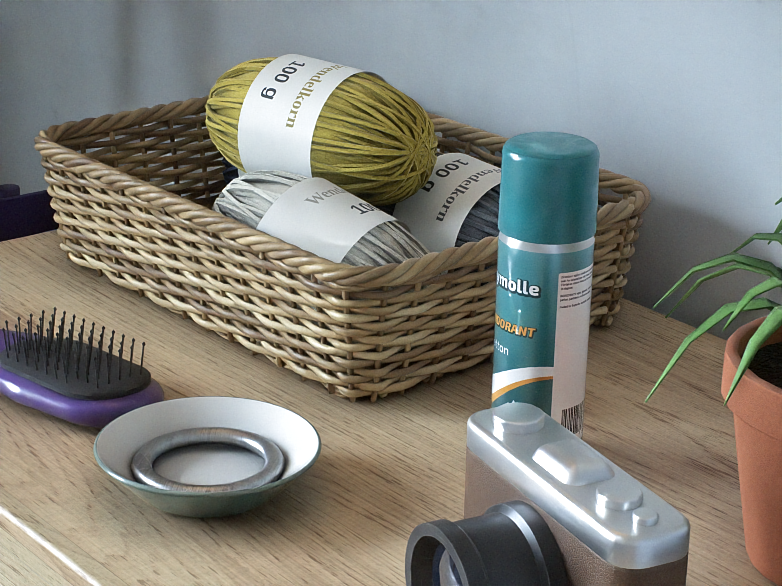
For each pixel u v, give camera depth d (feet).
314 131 3.508
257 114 3.570
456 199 3.541
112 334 3.256
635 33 3.701
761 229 3.551
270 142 3.556
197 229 3.434
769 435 2.581
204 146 4.129
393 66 4.328
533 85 3.967
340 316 3.176
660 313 3.720
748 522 2.738
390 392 3.278
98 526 2.845
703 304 3.711
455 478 3.019
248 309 3.394
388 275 3.129
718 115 3.575
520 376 2.968
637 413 3.269
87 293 3.757
